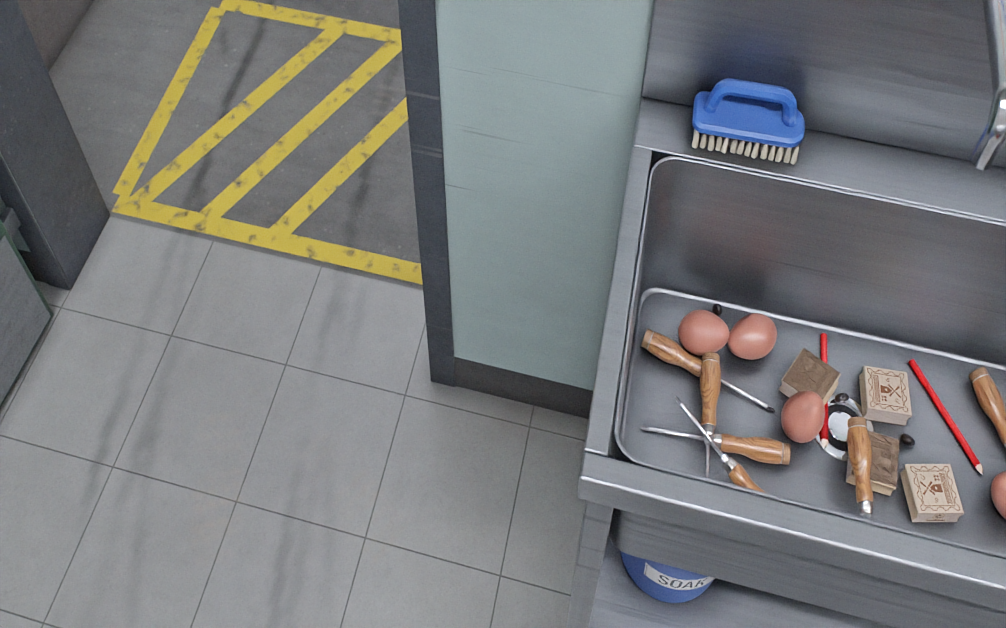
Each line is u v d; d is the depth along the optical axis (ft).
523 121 4.806
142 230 7.567
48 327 7.083
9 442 6.580
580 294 5.682
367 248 7.458
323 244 7.478
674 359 4.548
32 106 6.467
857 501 4.118
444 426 6.625
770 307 4.738
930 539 3.306
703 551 3.874
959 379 4.558
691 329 4.514
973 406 4.480
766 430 4.420
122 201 7.724
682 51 4.200
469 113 4.864
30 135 6.493
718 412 4.471
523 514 6.277
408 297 7.207
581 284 5.612
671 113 4.387
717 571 3.986
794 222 4.323
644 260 4.633
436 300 6.087
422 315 7.120
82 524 6.259
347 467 6.464
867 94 4.107
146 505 6.327
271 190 7.781
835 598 3.876
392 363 6.899
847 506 4.218
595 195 5.049
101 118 8.226
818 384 4.421
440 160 5.147
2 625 5.910
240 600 5.984
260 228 7.567
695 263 4.665
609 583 5.394
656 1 4.053
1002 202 4.093
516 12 4.337
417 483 6.399
